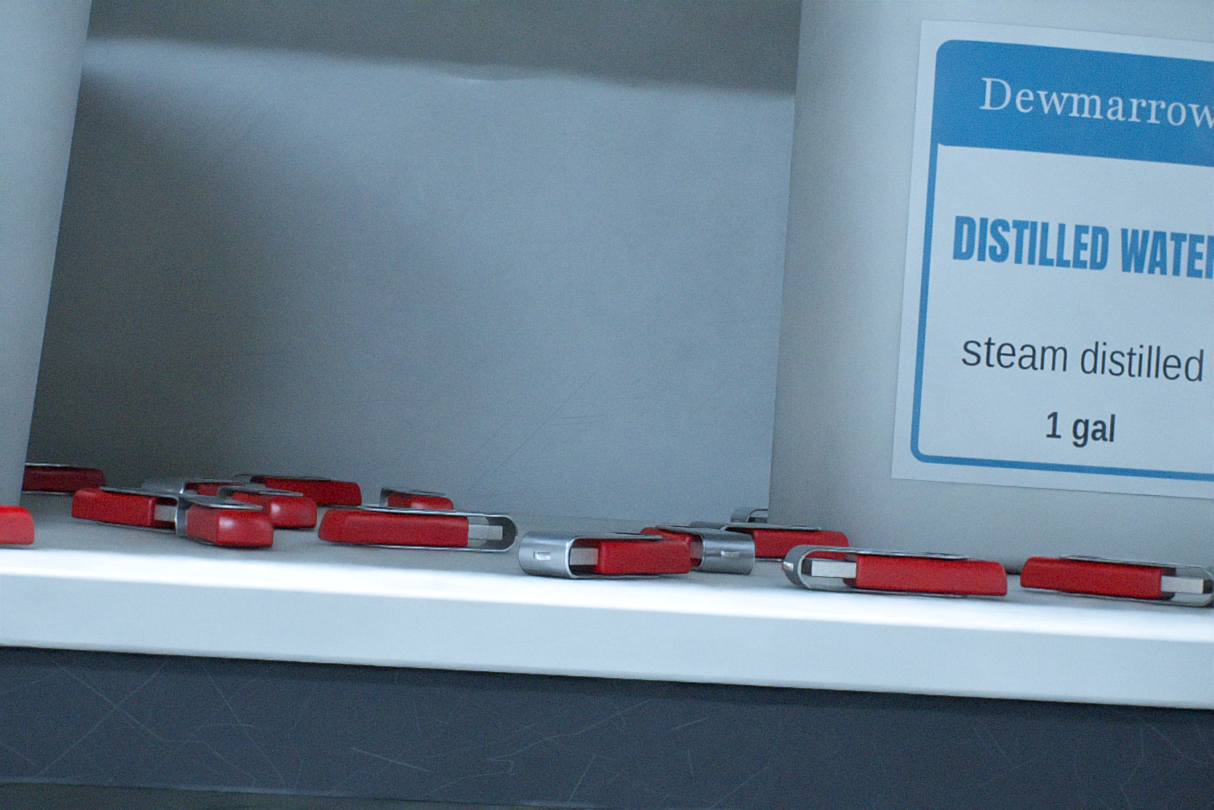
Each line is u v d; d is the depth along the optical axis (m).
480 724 0.737
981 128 1.026
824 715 0.751
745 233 1.382
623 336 1.374
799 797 0.750
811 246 1.089
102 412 1.336
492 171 1.363
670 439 1.377
